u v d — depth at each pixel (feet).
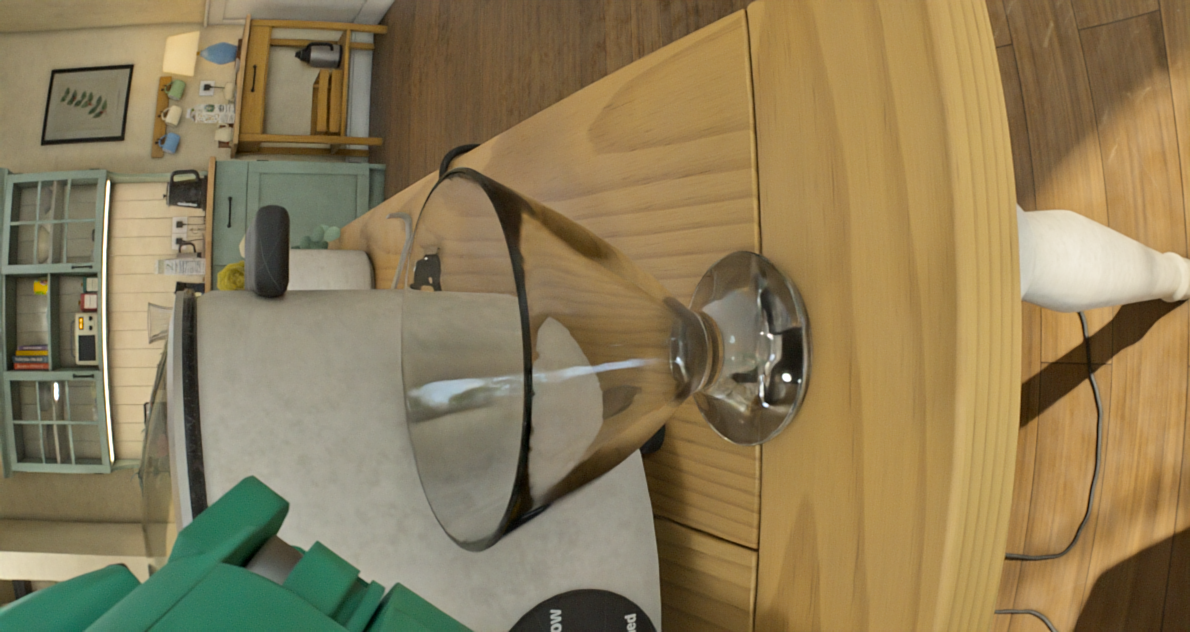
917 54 0.628
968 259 0.607
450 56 9.581
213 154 12.505
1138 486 2.278
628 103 1.084
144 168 11.902
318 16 12.864
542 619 0.849
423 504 0.832
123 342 11.688
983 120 0.629
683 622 0.977
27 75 10.585
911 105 0.642
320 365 0.877
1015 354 0.648
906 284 0.662
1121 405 2.401
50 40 10.757
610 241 1.138
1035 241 1.222
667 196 1.005
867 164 0.699
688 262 0.968
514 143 1.446
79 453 11.211
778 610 0.812
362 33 13.660
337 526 0.782
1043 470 2.776
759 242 0.853
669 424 1.010
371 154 13.510
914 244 0.652
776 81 0.808
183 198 11.256
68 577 9.284
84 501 11.284
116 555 9.771
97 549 9.868
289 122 13.136
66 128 11.061
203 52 11.756
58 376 10.247
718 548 0.915
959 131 0.607
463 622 0.815
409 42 11.398
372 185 12.501
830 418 0.752
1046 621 2.613
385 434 0.851
